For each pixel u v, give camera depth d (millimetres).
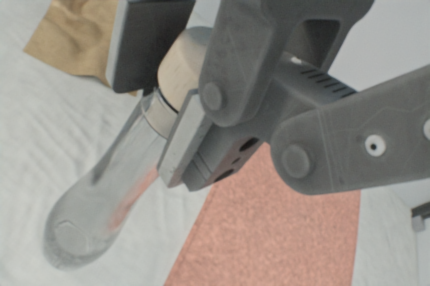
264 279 452
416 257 773
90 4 501
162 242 399
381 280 624
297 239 534
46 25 424
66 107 412
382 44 603
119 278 341
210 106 54
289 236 526
